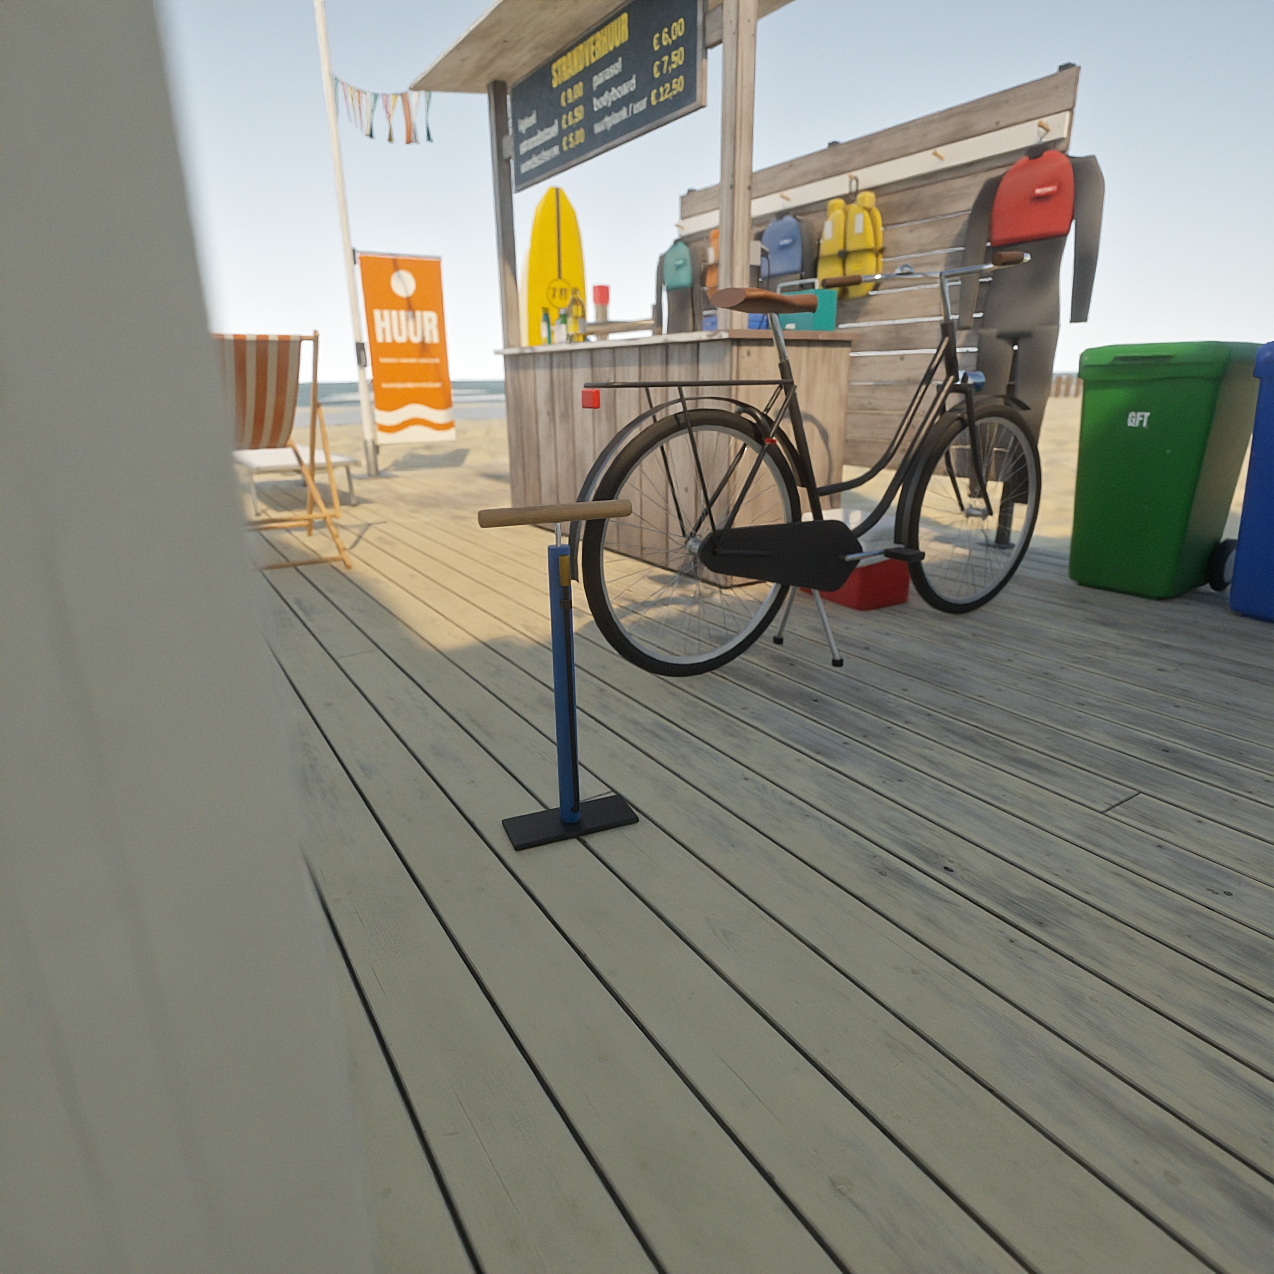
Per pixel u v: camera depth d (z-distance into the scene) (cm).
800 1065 96.2
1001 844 140.5
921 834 144.0
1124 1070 94.9
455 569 350.1
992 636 251.2
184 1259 25.4
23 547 18.4
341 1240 28.8
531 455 429.8
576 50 329.1
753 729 187.6
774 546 211.7
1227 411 264.3
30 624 18.9
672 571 340.6
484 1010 105.1
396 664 235.6
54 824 20.2
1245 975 109.4
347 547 398.6
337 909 125.6
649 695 208.4
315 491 383.3
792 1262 74.9
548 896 128.2
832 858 137.3
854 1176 82.8
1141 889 127.8
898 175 387.9
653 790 160.6
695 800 156.6
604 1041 100.0
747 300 185.5
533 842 141.1
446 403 706.4
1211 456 267.7
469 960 114.6
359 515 492.4
